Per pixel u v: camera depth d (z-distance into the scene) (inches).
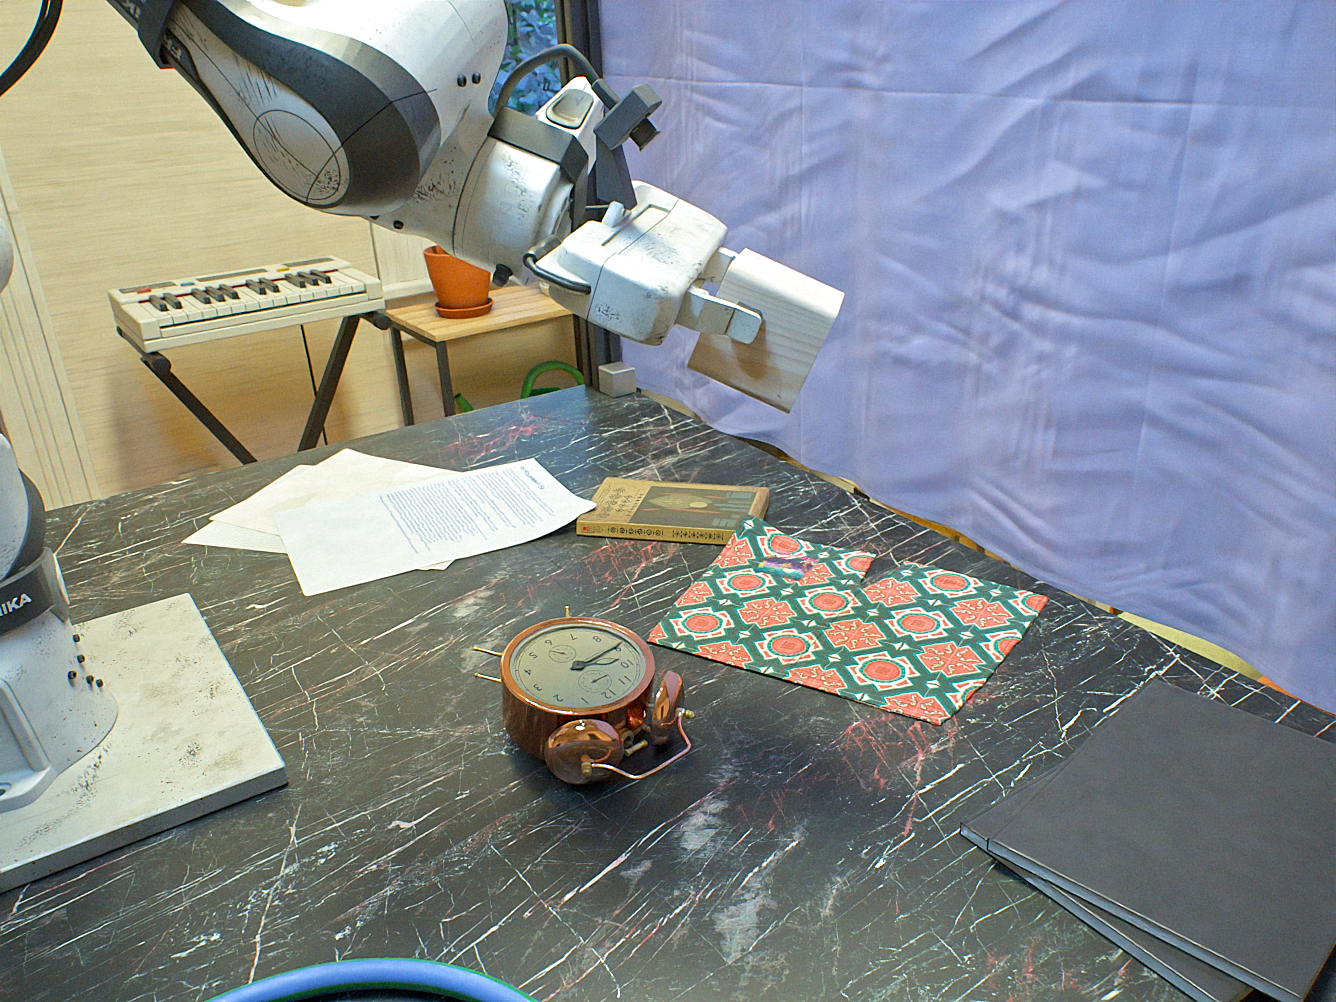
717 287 51.17
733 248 49.80
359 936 25.59
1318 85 28.13
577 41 53.24
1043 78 34.06
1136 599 36.52
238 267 87.40
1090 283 34.47
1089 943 24.46
